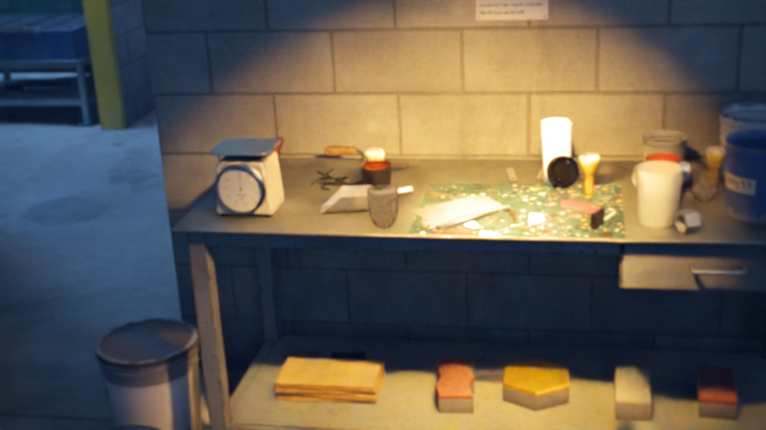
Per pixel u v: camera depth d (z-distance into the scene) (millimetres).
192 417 3156
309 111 3295
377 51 3189
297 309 3553
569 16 3054
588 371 3185
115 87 6781
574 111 3150
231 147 2799
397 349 3376
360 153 3315
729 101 3061
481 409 3003
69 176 5952
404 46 3169
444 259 3394
